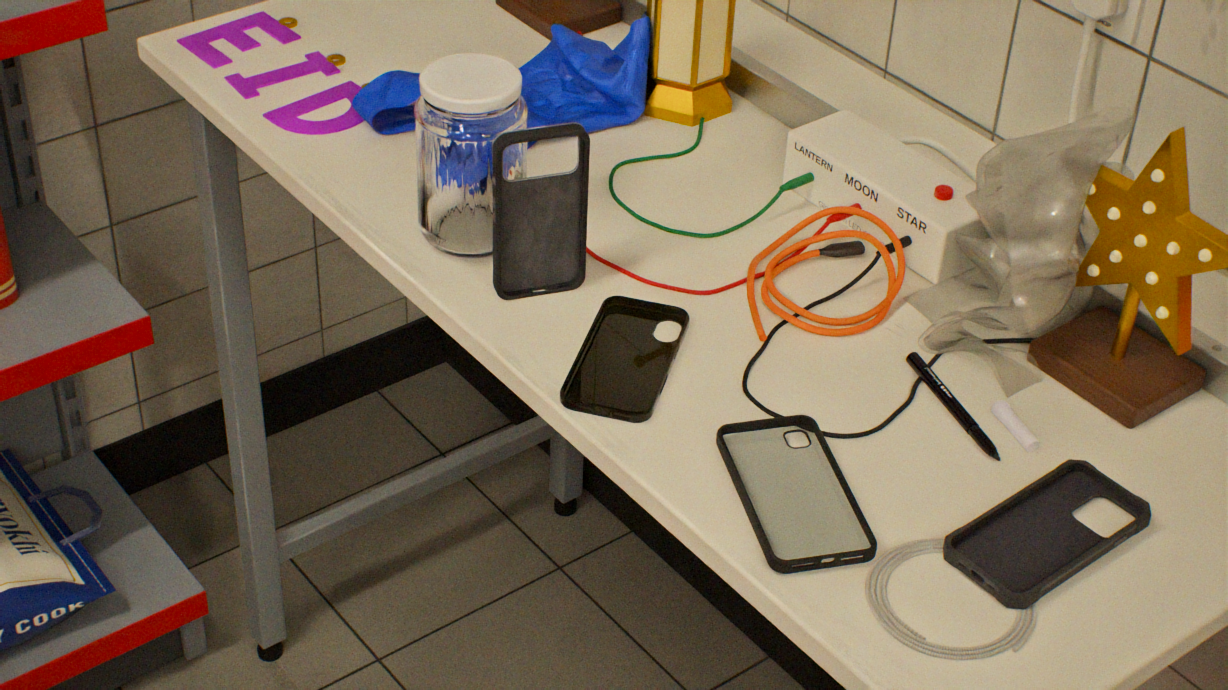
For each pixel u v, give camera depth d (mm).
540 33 1890
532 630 2456
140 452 2612
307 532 2319
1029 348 1466
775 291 1522
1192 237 1336
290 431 2768
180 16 2292
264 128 1727
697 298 1531
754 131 1751
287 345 2696
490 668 2399
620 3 1912
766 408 1411
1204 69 1535
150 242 2444
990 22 1713
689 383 1439
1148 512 1308
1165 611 1255
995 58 1724
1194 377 1432
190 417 2637
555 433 2526
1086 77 1642
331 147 1704
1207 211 1586
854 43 1877
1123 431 1409
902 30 1813
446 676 2386
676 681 2392
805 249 1594
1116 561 1293
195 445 2671
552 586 2523
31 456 2473
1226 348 1440
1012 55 1706
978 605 1254
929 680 1198
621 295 1531
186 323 2555
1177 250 1349
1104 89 1630
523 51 1864
